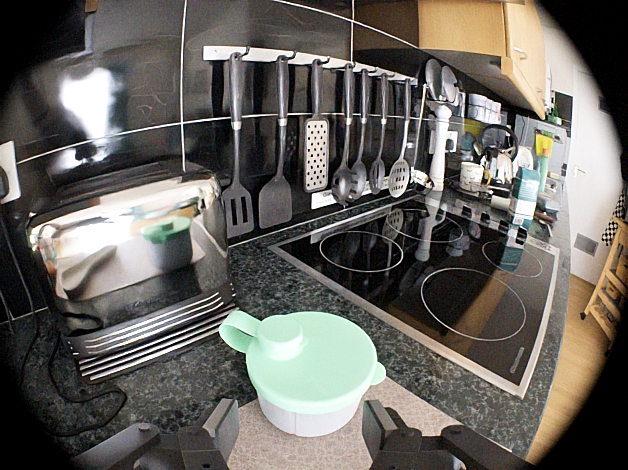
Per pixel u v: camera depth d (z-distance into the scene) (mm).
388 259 542
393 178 802
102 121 342
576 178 1822
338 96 627
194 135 454
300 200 661
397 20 661
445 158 1105
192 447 74
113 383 261
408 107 709
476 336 345
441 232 657
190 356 323
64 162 320
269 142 557
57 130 294
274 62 495
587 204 1772
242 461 204
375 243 601
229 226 542
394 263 529
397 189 829
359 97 671
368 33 613
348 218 728
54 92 268
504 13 501
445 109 866
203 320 380
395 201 858
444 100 891
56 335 304
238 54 409
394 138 819
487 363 297
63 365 260
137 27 312
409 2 666
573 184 1865
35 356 254
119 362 287
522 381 256
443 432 80
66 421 189
